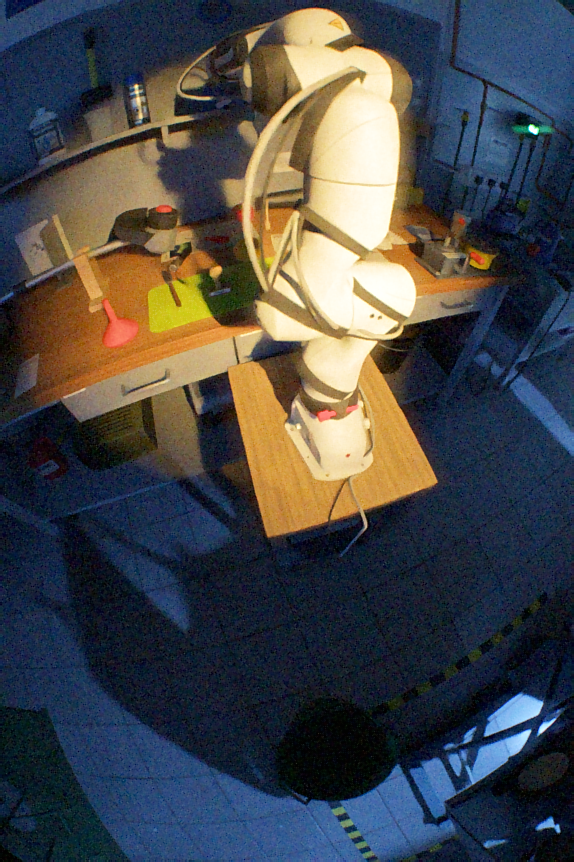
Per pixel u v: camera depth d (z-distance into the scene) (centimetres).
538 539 121.7
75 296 79.7
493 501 134.8
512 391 173.2
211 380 129.5
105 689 85.4
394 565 121.3
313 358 52.8
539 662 80.7
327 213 29.8
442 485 140.7
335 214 29.5
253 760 73.8
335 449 61.4
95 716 76.3
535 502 132.7
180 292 75.1
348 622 108.8
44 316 75.4
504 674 79.2
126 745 70.6
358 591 115.9
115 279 82.8
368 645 103.1
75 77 37.0
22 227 70.5
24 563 112.4
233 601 113.6
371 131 21.2
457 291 90.9
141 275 82.5
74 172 67.4
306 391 59.6
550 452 148.6
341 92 19.0
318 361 52.3
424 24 43.6
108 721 76.2
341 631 106.8
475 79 68.2
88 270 66.5
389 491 63.5
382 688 92.2
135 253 92.3
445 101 80.7
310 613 111.3
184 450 131.7
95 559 119.0
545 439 153.5
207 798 59.4
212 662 98.7
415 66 64.6
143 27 31.9
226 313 69.7
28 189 61.0
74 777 50.6
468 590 112.5
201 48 46.5
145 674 92.6
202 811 54.2
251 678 95.7
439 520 131.3
